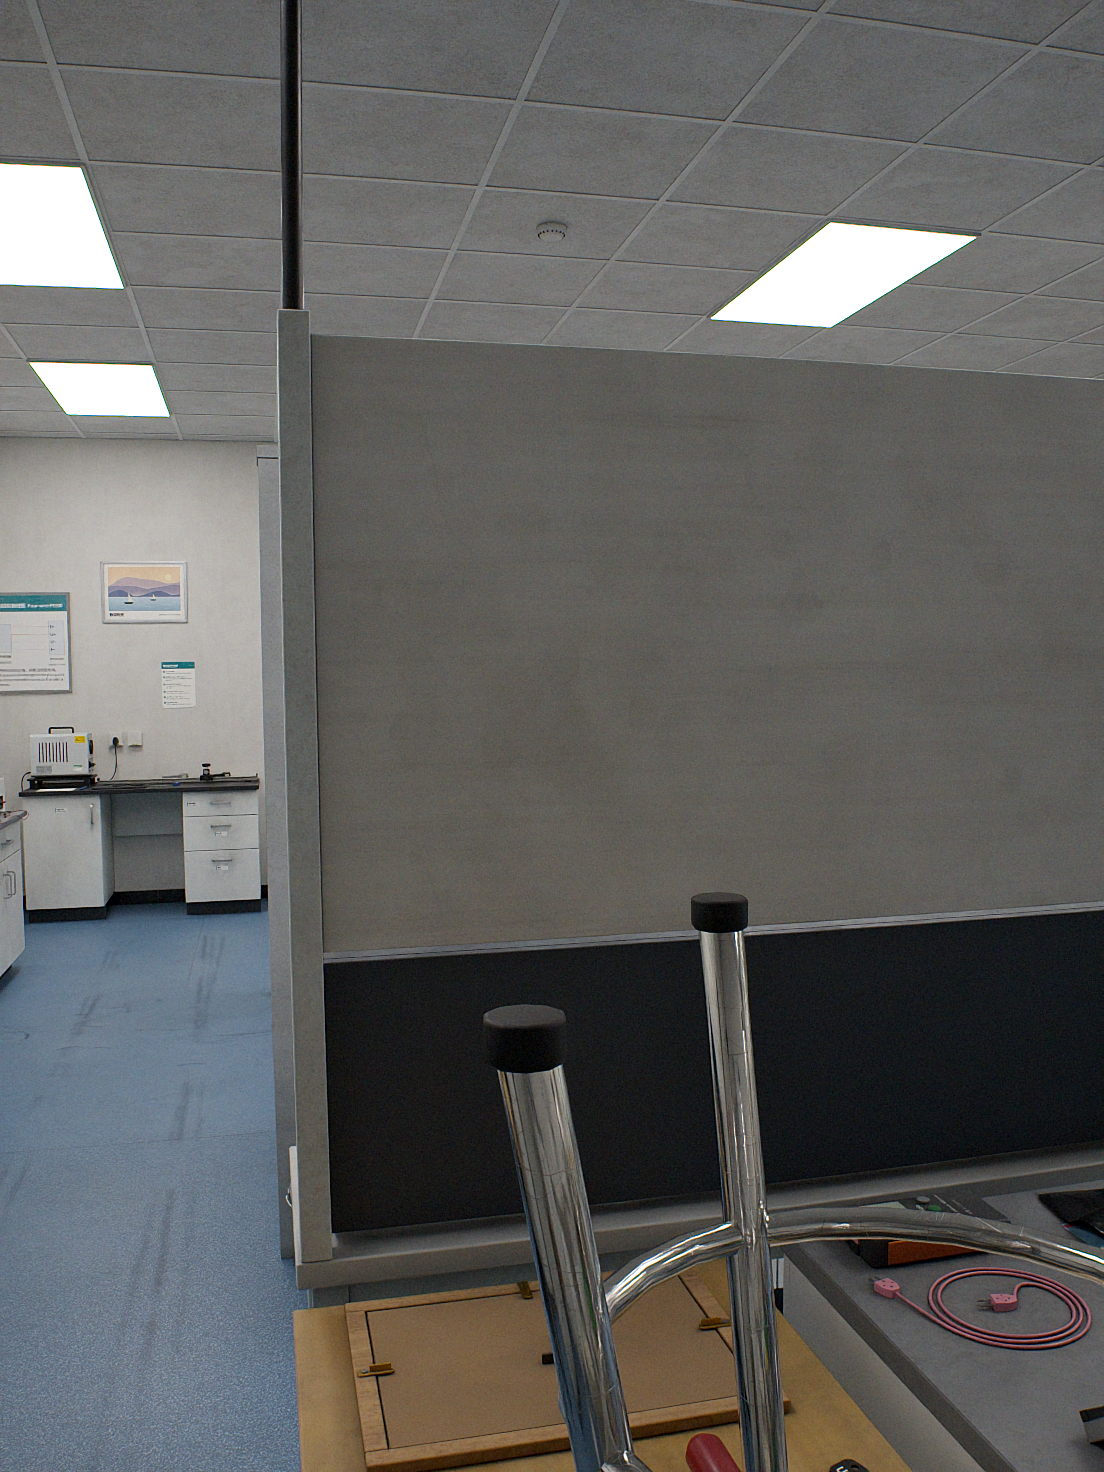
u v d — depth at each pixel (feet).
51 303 16.145
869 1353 3.412
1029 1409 2.949
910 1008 4.365
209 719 26.113
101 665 25.545
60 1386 7.979
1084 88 10.390
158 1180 11.440
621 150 11.745
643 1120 4.148
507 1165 4.043
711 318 17.295
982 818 4.304
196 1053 15.425
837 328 18.003
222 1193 11.150
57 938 22.438
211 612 26.019
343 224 13.593
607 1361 1.311
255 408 22.864
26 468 25.009
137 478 25.535
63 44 9.450
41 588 25.192
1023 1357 3.185
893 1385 3.275
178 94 10.383
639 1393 3.179
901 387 4.155
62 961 20.571
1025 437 4.276
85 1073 14.621
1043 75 10.170
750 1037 1.929
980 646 4.271
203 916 24.493
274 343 18.433
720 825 4.074
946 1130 4.425
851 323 17.741
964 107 10.774
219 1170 11.686
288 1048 9.792
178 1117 13.131
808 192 12.818
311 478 3.695
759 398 4.037
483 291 16.112
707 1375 3.259
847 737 4.167
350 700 3.772
